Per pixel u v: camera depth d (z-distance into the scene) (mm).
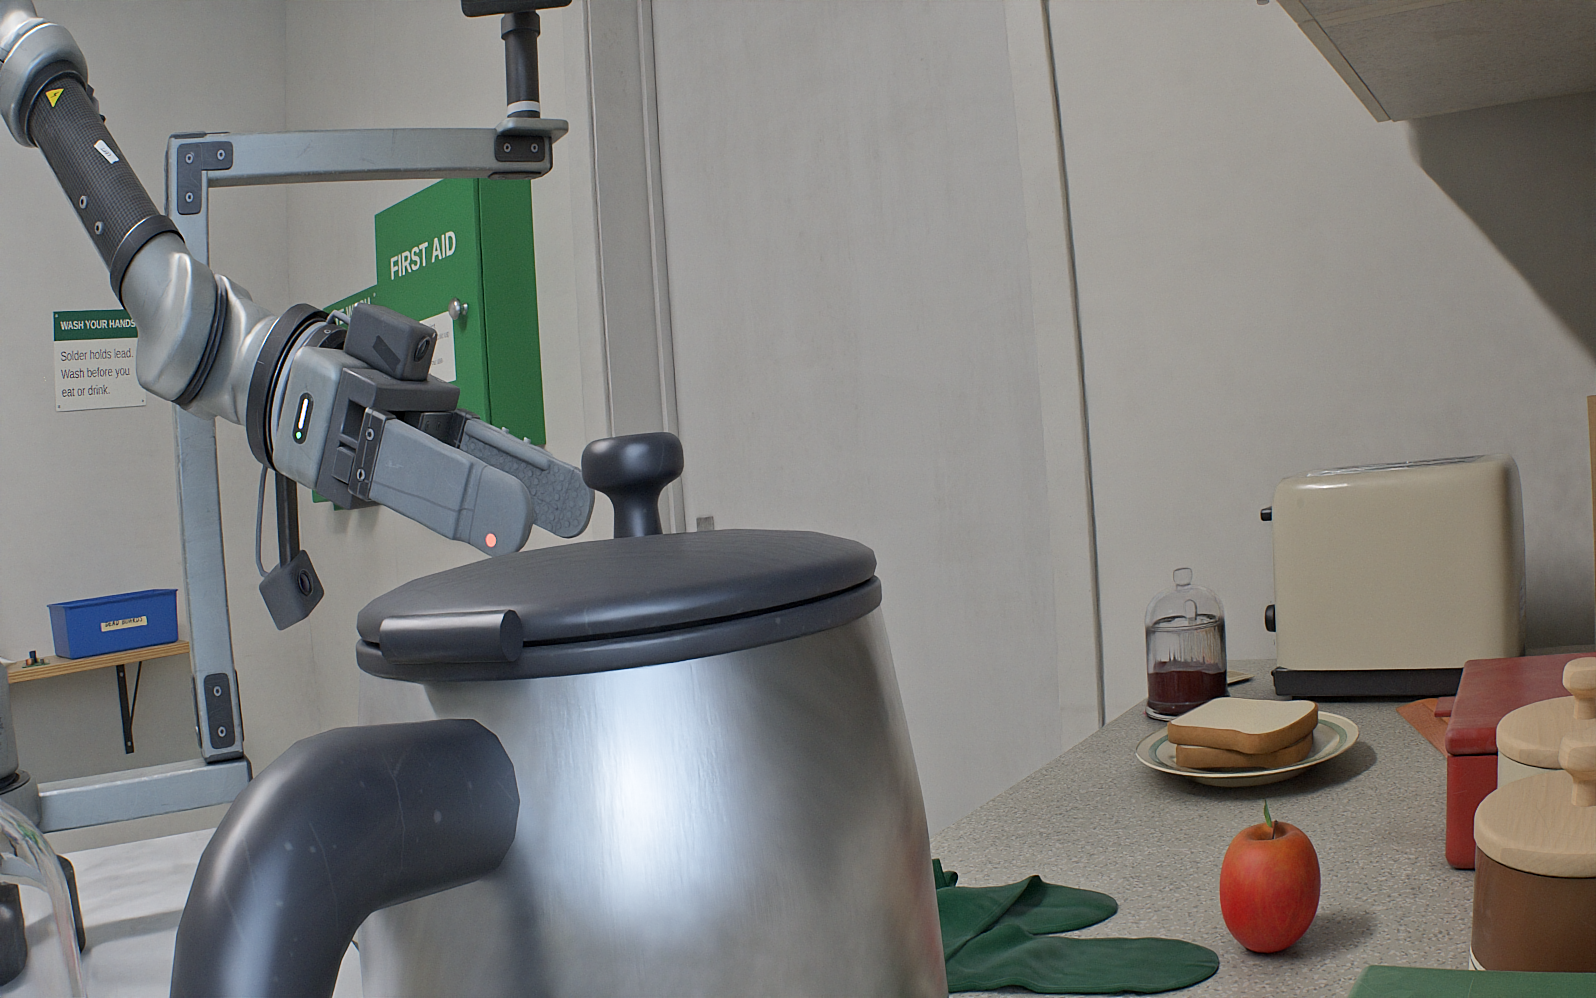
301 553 571
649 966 192
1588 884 312
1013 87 1551
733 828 200
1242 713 929
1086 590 1531
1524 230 1139
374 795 162
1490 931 351
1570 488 1122
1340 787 829
